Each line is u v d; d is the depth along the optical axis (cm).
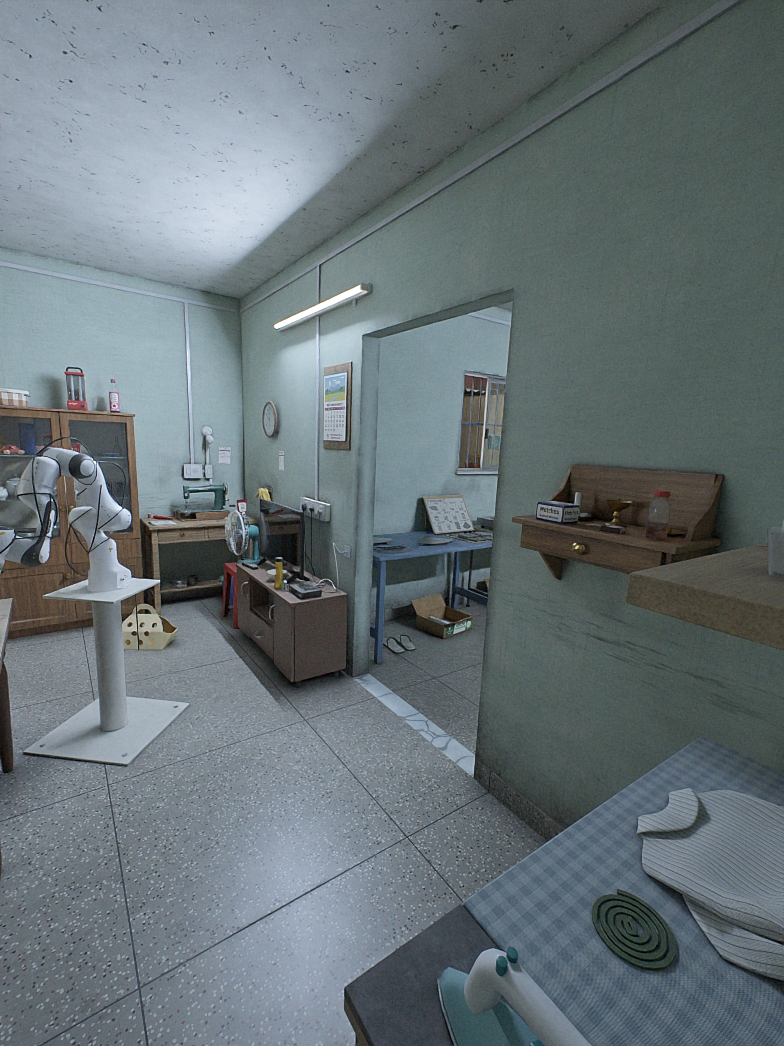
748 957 65.2
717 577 26.8
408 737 242.4
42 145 208.9
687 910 72.1
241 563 351.7
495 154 178.9
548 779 180.9
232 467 438.6
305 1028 123.0
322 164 210.9
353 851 174.5
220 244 302.6
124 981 132.0
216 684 286.6
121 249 319.6
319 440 314.9
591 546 133.2
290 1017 125.1
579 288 156.3
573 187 155.8
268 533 340.7
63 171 228.1
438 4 134.0
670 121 131.9
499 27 140.3
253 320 395.7
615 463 150.4
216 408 421.9
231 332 418.2
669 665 141.5
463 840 181.3
